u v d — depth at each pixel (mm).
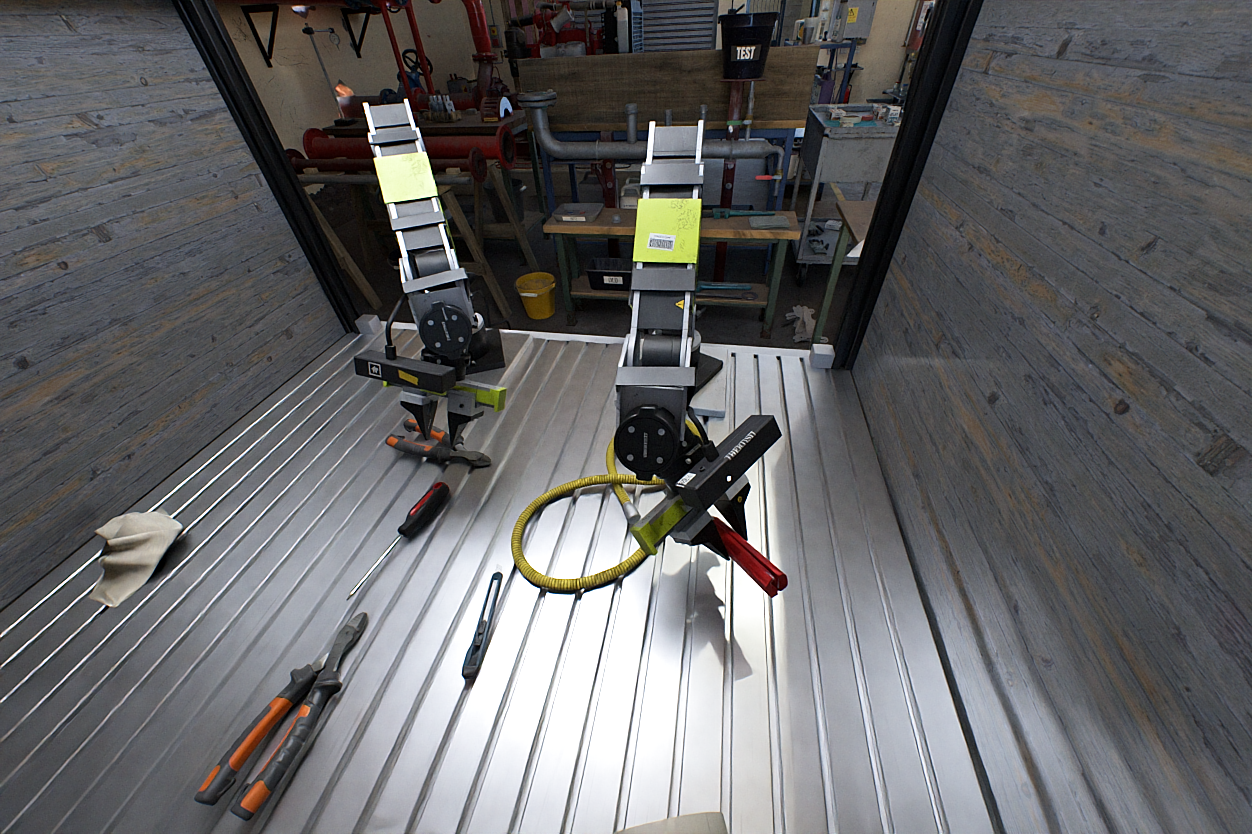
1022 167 442
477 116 2861
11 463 587
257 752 462
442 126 2608
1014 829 375
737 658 506
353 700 491
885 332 748
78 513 656
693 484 396
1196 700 252
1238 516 241
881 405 737
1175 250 287
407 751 454
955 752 434
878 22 6058
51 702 502
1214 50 275
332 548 639
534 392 894
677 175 490
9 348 577
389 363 547
